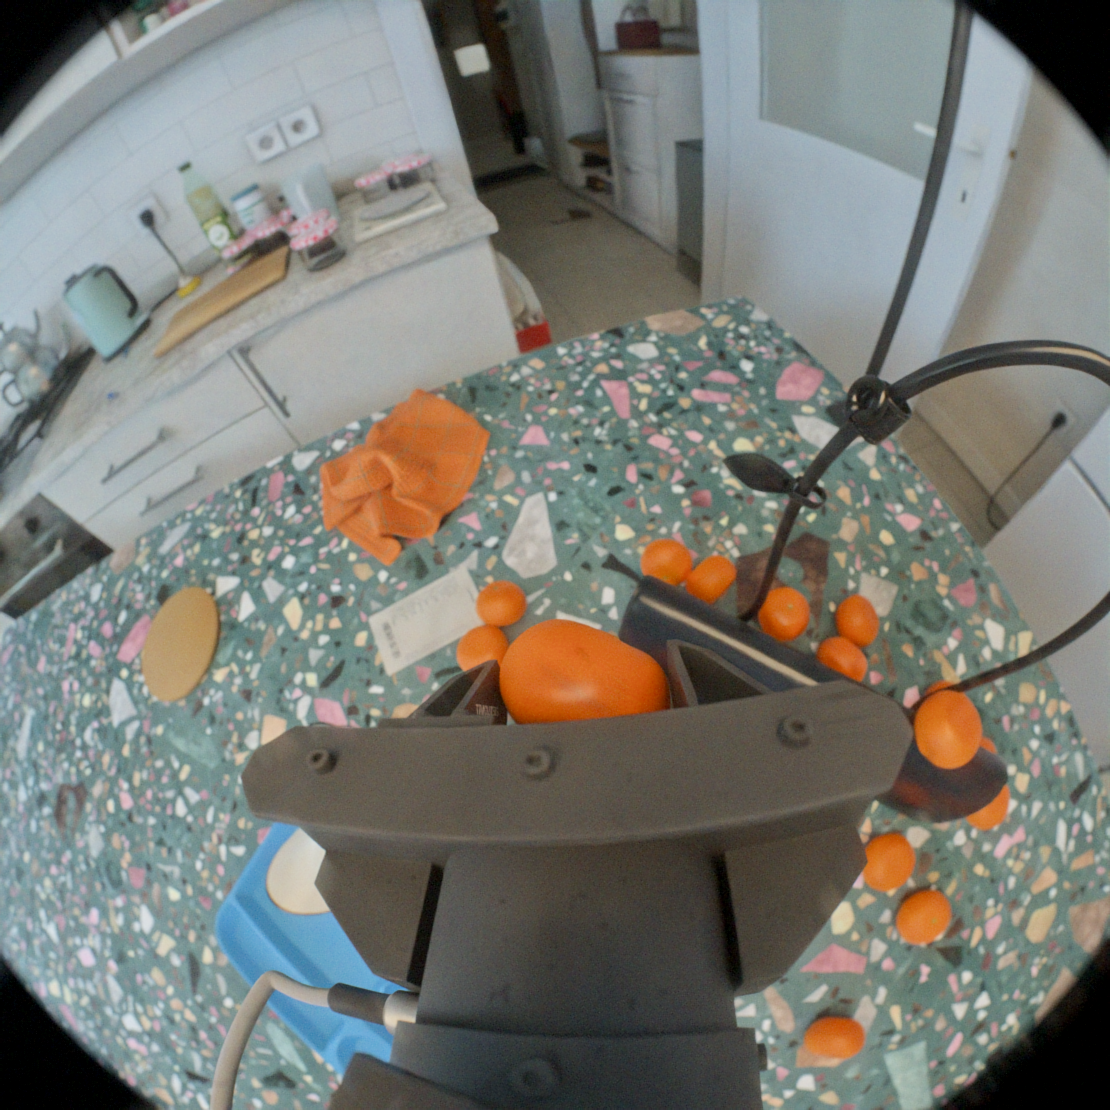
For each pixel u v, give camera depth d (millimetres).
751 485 235
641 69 1342
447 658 478
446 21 3076
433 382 876
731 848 72
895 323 399
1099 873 193
